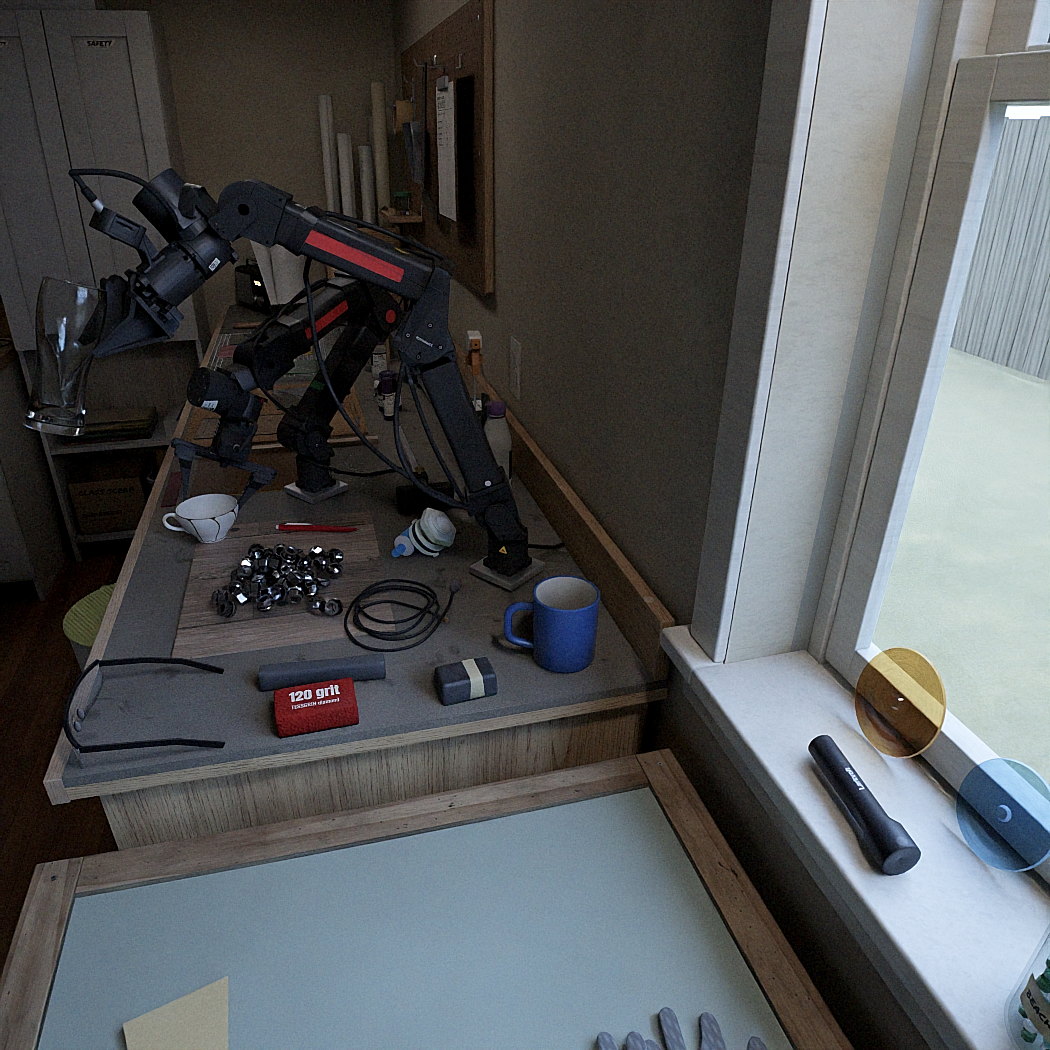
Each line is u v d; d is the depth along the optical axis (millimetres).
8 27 2140
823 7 538
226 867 736
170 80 2554
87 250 2462
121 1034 594
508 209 1452
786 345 658
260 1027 604
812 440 711
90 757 804
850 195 611
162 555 1196
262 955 660
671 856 764
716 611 789
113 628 1017
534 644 957
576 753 984
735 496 727
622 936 685
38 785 1922
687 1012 622
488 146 1504
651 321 896
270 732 847
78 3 2197
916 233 618
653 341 897
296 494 1382
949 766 652
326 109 2566
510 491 1067
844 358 680
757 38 627
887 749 696
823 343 667
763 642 814
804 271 631
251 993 629
